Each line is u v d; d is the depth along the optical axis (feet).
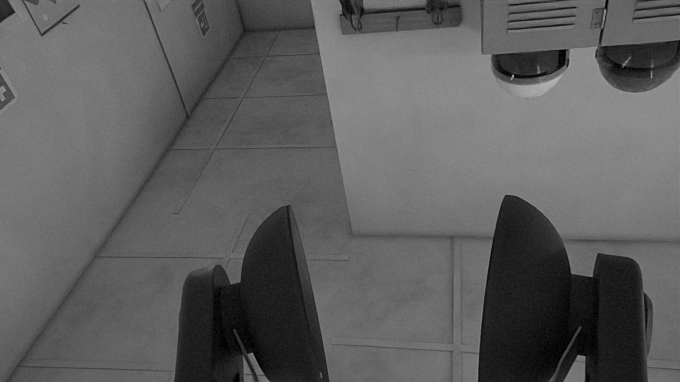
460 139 7.678
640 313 0.305
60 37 8.942
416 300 7.973
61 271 8.892
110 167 10.032
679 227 8.055
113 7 10.226
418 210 8.592
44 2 8.623
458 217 8.556
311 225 9.458
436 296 7.981
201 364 0.314
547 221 0.348
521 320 0.306
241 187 10.522
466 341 7.375
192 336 0.329
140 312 8.522
